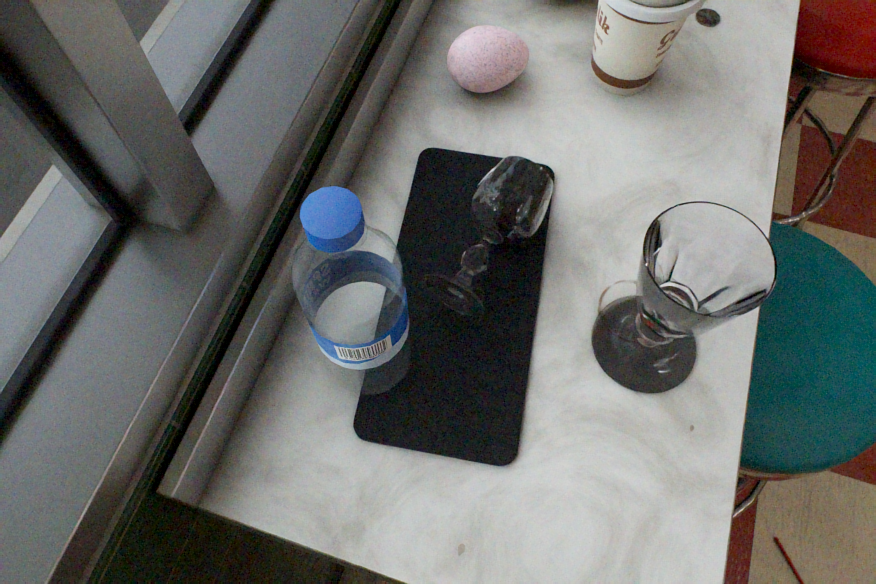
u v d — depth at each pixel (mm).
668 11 529
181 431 453
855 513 1346
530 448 491
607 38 584
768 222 575
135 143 379
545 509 472
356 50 583
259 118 506
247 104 512
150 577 472
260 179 482
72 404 409
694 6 533
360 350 411
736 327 532
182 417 449
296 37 543
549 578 452
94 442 399
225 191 477
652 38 563
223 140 497
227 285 474
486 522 468
